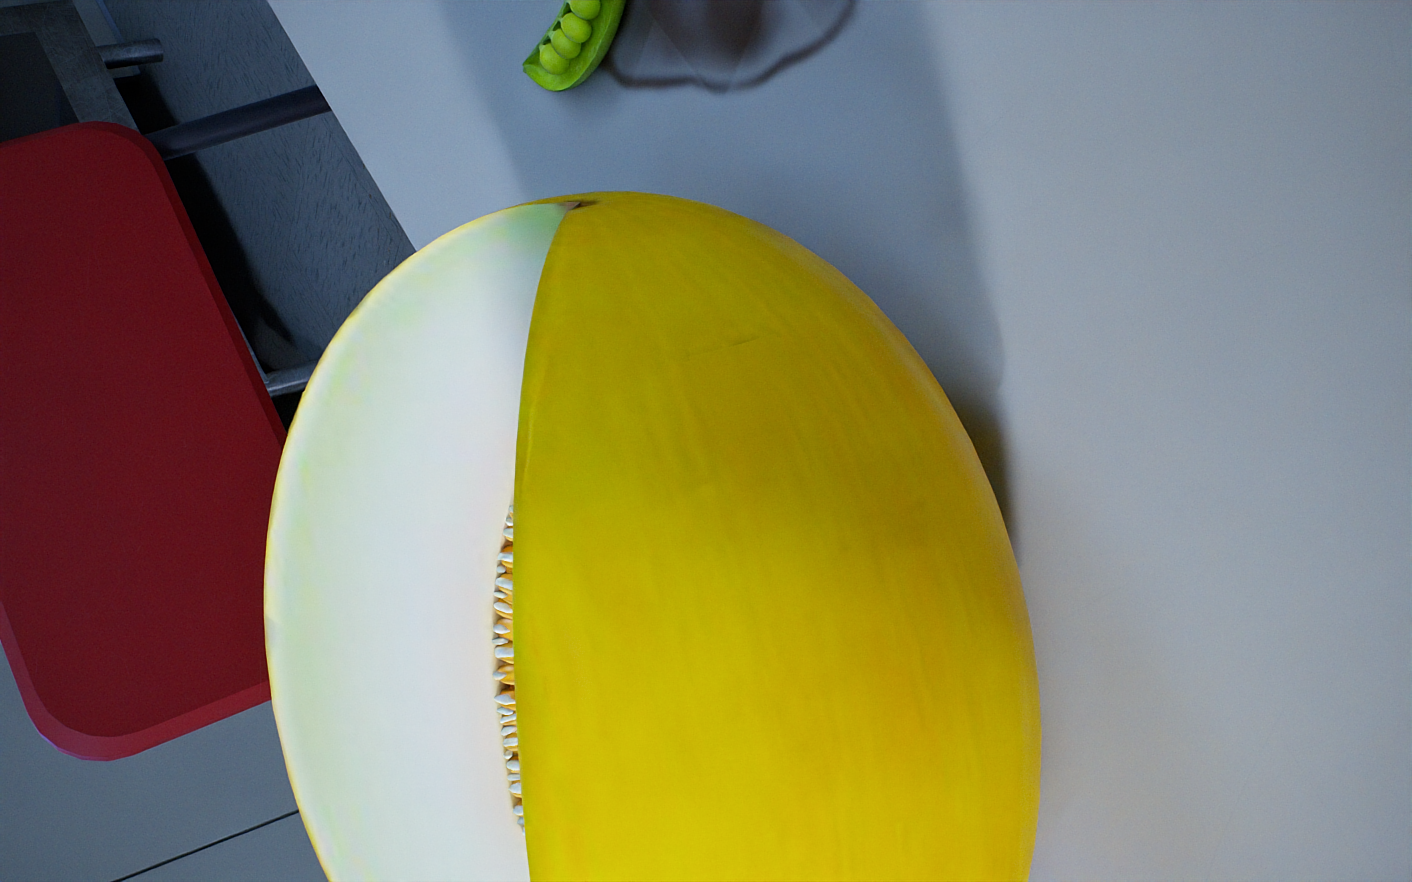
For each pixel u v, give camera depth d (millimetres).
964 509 273
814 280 276
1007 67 296
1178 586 293
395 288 297
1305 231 253
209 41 2797
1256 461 272
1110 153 281
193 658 981
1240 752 291
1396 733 262
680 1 372
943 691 259
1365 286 247
